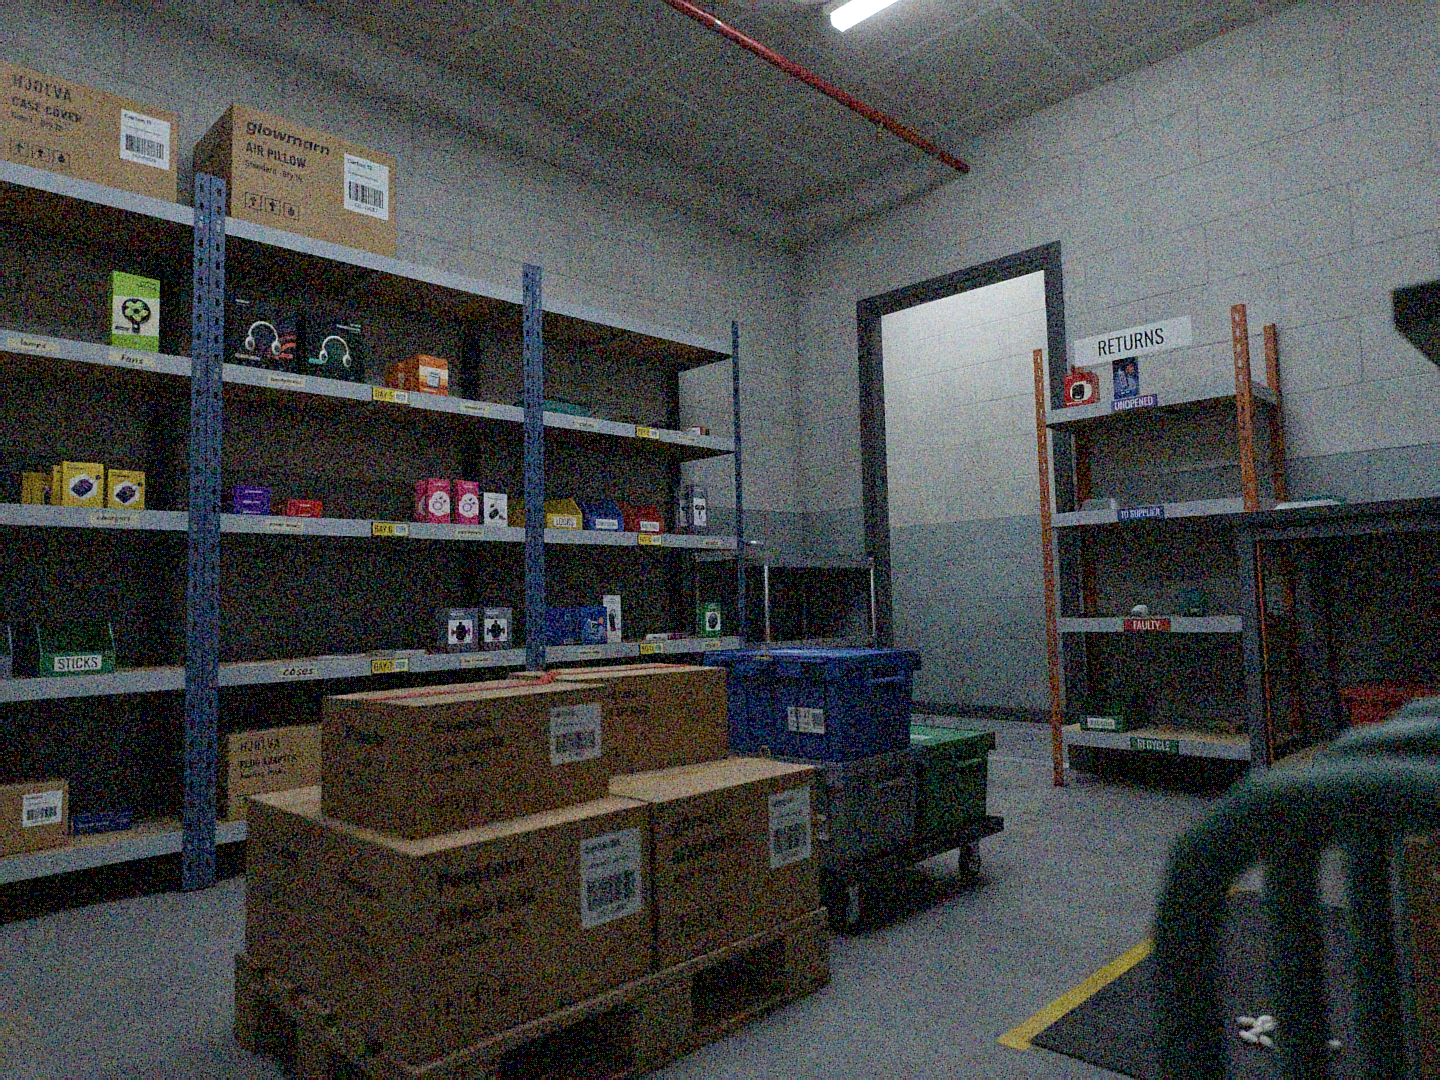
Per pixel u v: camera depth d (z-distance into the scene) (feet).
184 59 9.410
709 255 14.515
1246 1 10.618
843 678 6.359
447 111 11.468
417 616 10.733
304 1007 4.409
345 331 9.116
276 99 10.024
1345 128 10.307
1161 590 11.509
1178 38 11.295
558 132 12.635
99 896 7.646
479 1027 3.955
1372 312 10.069
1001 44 11.328
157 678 7.661
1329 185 10.396
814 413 15.524
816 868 5.556
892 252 14.530
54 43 8.639
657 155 13.890
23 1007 5.485
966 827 7.361
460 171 11.536
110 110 7.817
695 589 13.651
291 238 8.674
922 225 14.158
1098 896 7.019
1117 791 10.743
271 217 8.661
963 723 16.902
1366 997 1.652
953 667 17.985
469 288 9.951
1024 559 17.033
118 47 9.004
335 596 10.092
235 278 9.553
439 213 11.293
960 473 18.029
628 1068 4.462
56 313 8.502
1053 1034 4.793
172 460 9.039
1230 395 10.535
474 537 9.785
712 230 14.601
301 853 4.597
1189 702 11.234
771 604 14.947
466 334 11.383
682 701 5.813
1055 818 9.513
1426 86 9.804
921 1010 5.148
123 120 7.877
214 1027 5.155
